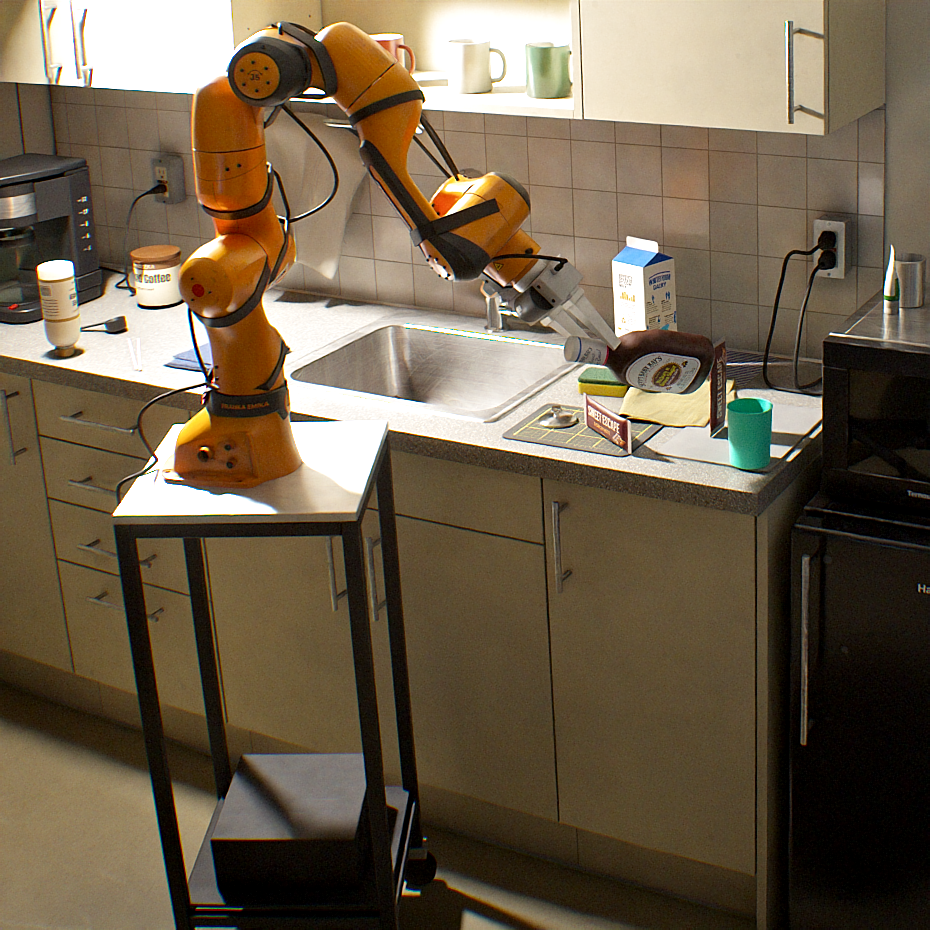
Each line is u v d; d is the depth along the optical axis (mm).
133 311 3505
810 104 2634
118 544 2384
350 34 2355
